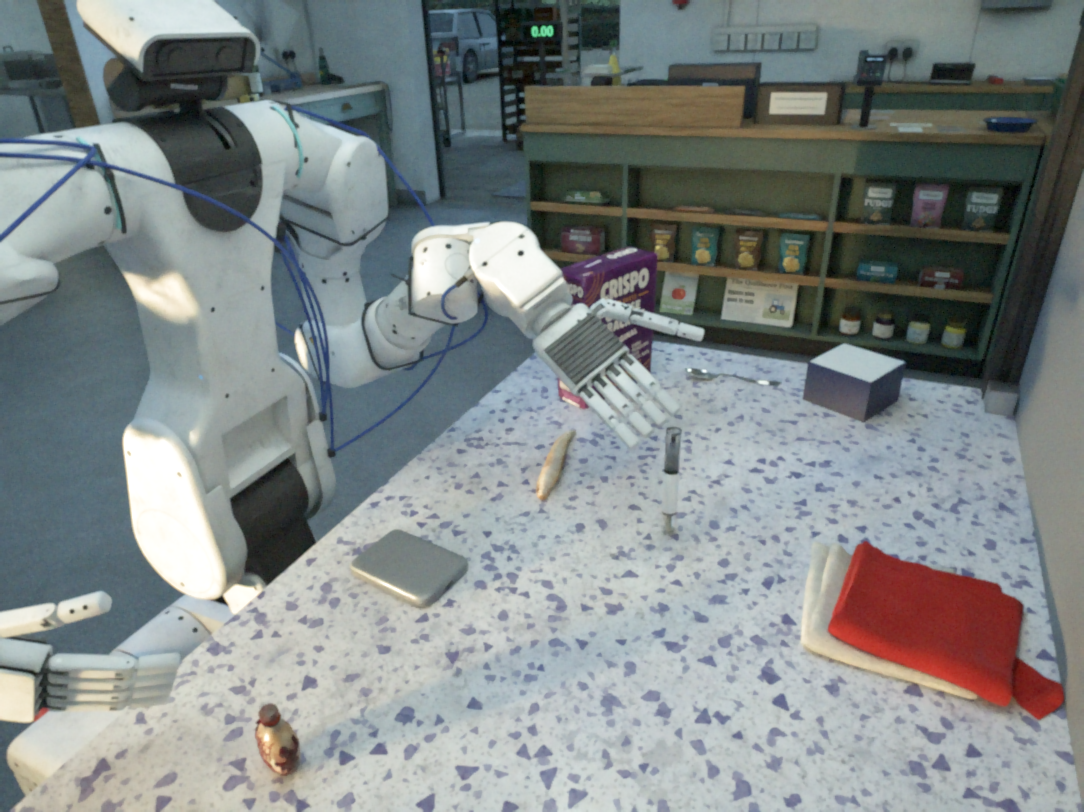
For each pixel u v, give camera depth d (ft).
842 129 8.688
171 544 2.968
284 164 2.706
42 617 1.583
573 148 10.089
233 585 3.038
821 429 3.440
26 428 9.060
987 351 9.060
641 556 2.687
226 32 2.238
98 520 7.289
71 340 11.614
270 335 2.891
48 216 2.028
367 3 17.424
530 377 4.052
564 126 9.967
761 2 14.000
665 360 4.182
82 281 14.370
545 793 1.883
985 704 2.070
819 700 2.103
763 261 10.117
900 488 3.001
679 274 10.654
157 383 2.794
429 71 18.339
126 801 1.907
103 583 6.451
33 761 3.510
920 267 9.313
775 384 3.844
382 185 3.226
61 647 5.795
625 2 15.016
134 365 10.649
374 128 18.841
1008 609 2.320
